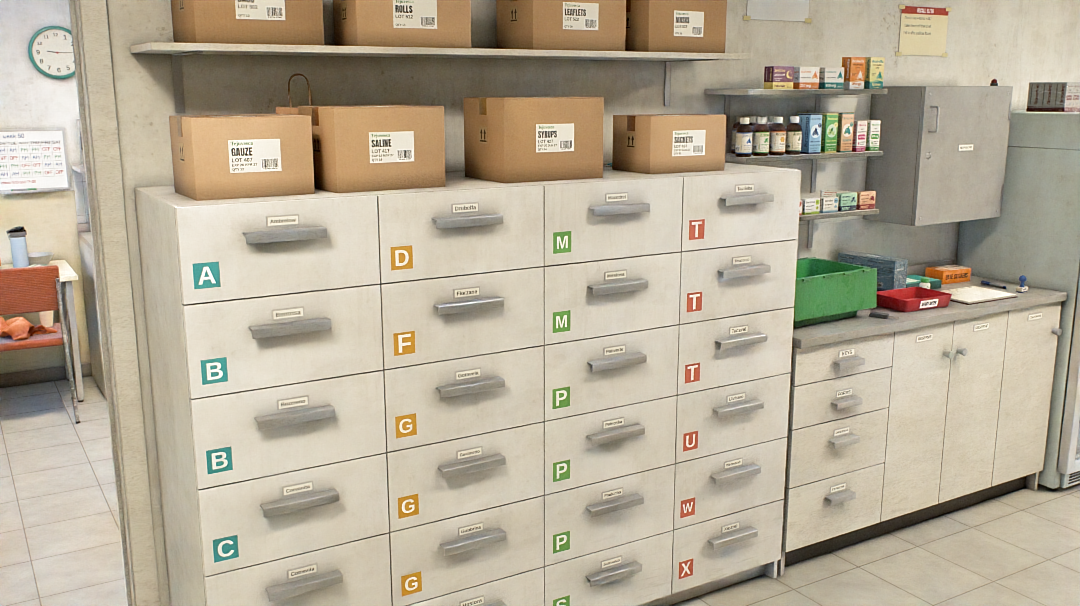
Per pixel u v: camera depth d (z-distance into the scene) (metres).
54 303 5.204
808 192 4.122
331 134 2.597
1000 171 4.310
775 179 3.268
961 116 4.114
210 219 2.366
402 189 2.709
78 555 3.833
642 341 3.104
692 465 3.308
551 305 2.906
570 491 3.065
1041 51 4.741
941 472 4.016
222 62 2.845
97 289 2.830
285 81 2.945
